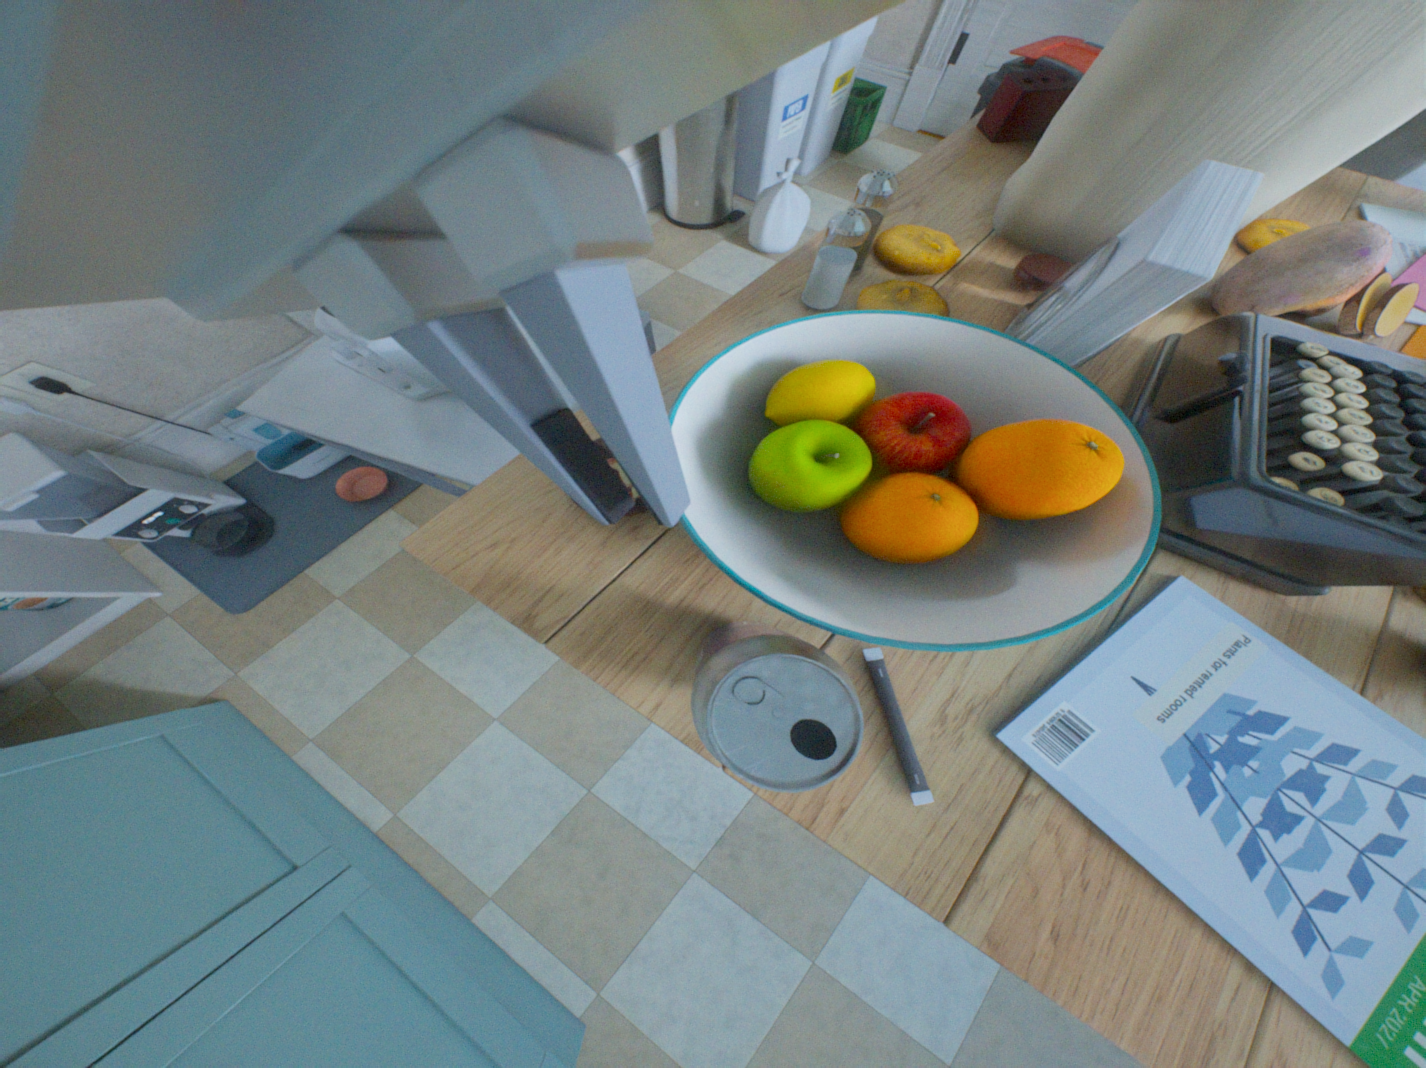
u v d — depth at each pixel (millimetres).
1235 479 202
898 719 225
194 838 619
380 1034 538
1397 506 184
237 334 940
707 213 1440
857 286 367
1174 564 268
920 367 262
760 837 794
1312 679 236
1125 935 195
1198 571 266
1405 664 244
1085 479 180
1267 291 318
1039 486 187
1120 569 182
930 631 178
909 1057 679
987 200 418
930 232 377
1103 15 1285
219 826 651
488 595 256
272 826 688
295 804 758
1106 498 209
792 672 135
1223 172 230
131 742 690
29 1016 412
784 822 804
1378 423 211
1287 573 245
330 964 573
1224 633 246
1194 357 288
